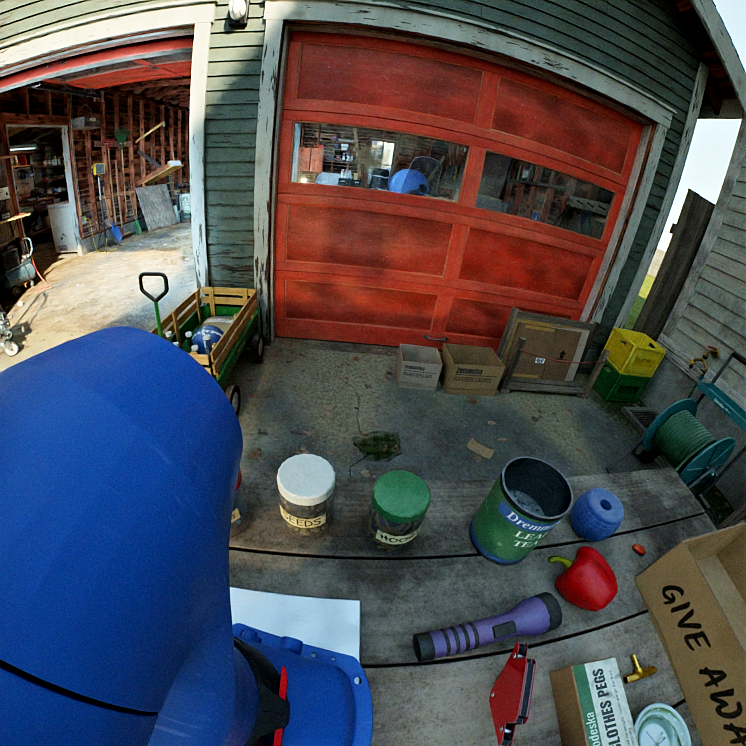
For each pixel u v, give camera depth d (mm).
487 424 1940
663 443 1386
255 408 1801
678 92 1339
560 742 215
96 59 1238
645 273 2121
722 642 215
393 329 2498
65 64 1214
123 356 92
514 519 373
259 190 1759
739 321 1530
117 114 3827
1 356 1757
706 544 358
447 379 2119
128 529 63
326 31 1332
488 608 367
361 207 1984
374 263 2215
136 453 74
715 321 1731
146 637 56
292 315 2404
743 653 185
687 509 513
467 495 532
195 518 85
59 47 1029
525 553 406
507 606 369
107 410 74
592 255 2186
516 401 2182
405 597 376
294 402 1892
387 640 326
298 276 2226
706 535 333
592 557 367
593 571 344
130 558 61
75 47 1083
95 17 976
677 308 2065
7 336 1724
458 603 373
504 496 385
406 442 1738
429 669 298
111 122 3824
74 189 3451
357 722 231
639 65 1285
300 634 312
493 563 426
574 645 316
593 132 1680
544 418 2054
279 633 308
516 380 2312
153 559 66
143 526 67
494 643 326
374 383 2154
